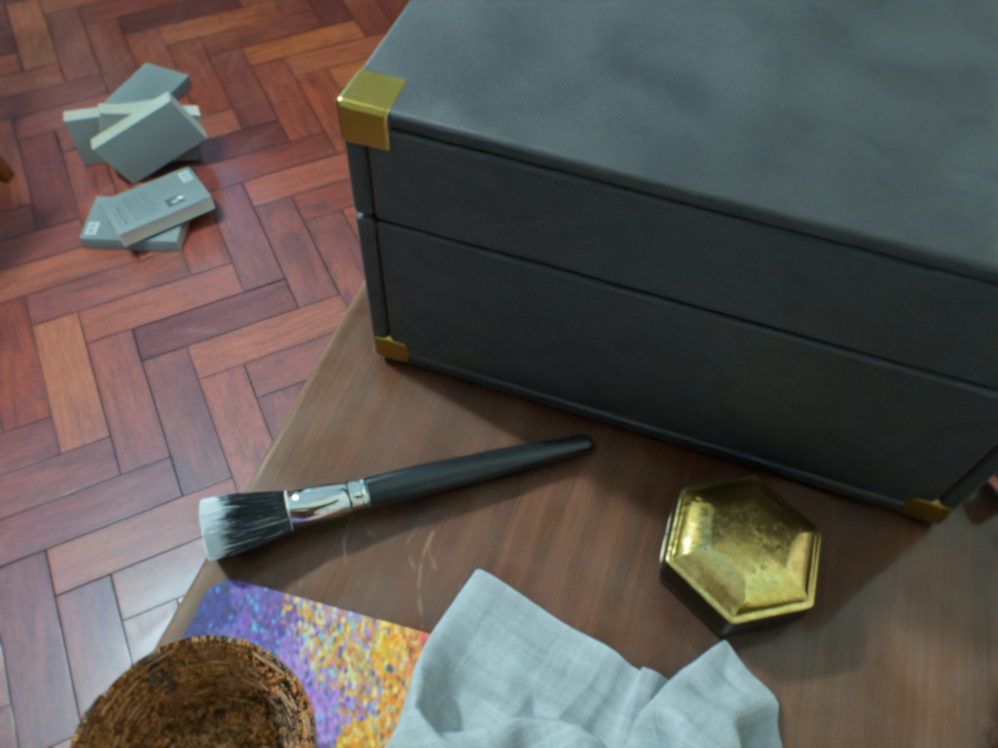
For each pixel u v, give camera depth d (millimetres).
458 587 382
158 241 1528
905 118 318
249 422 1349
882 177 298
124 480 1283
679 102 319
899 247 282
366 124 316
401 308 407
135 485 1278
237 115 1776
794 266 303
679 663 366
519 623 370
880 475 386
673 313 345
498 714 347
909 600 386
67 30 1927
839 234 285
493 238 345
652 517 405
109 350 1420
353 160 335
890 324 310
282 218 1609
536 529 400
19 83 1813
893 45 345
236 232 1584
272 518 375
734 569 356
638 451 426
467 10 349
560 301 363
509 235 340
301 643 362
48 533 1230
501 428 431
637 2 356
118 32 1929
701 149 304
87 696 1103
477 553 392
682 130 309
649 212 306
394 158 327
